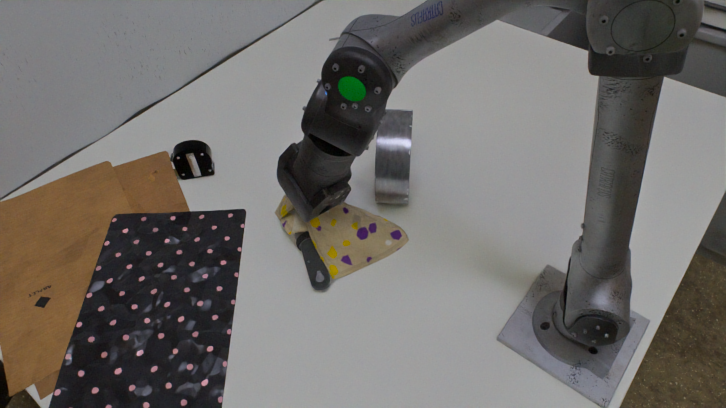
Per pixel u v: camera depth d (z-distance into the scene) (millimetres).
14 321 730
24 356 696
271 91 1054
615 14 344
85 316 728
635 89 385
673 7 330
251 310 732
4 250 810
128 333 709
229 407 646
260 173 905
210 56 1103
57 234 826
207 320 722
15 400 1512
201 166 883
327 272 739
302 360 682
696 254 1756
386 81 451
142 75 994
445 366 670
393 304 730
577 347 648
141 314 727
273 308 733
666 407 1439
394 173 749
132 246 804
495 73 1068
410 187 873
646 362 1522
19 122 857
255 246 804
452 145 935
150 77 1008
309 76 1083
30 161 901
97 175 908
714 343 1553
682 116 964
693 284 1683
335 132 519
